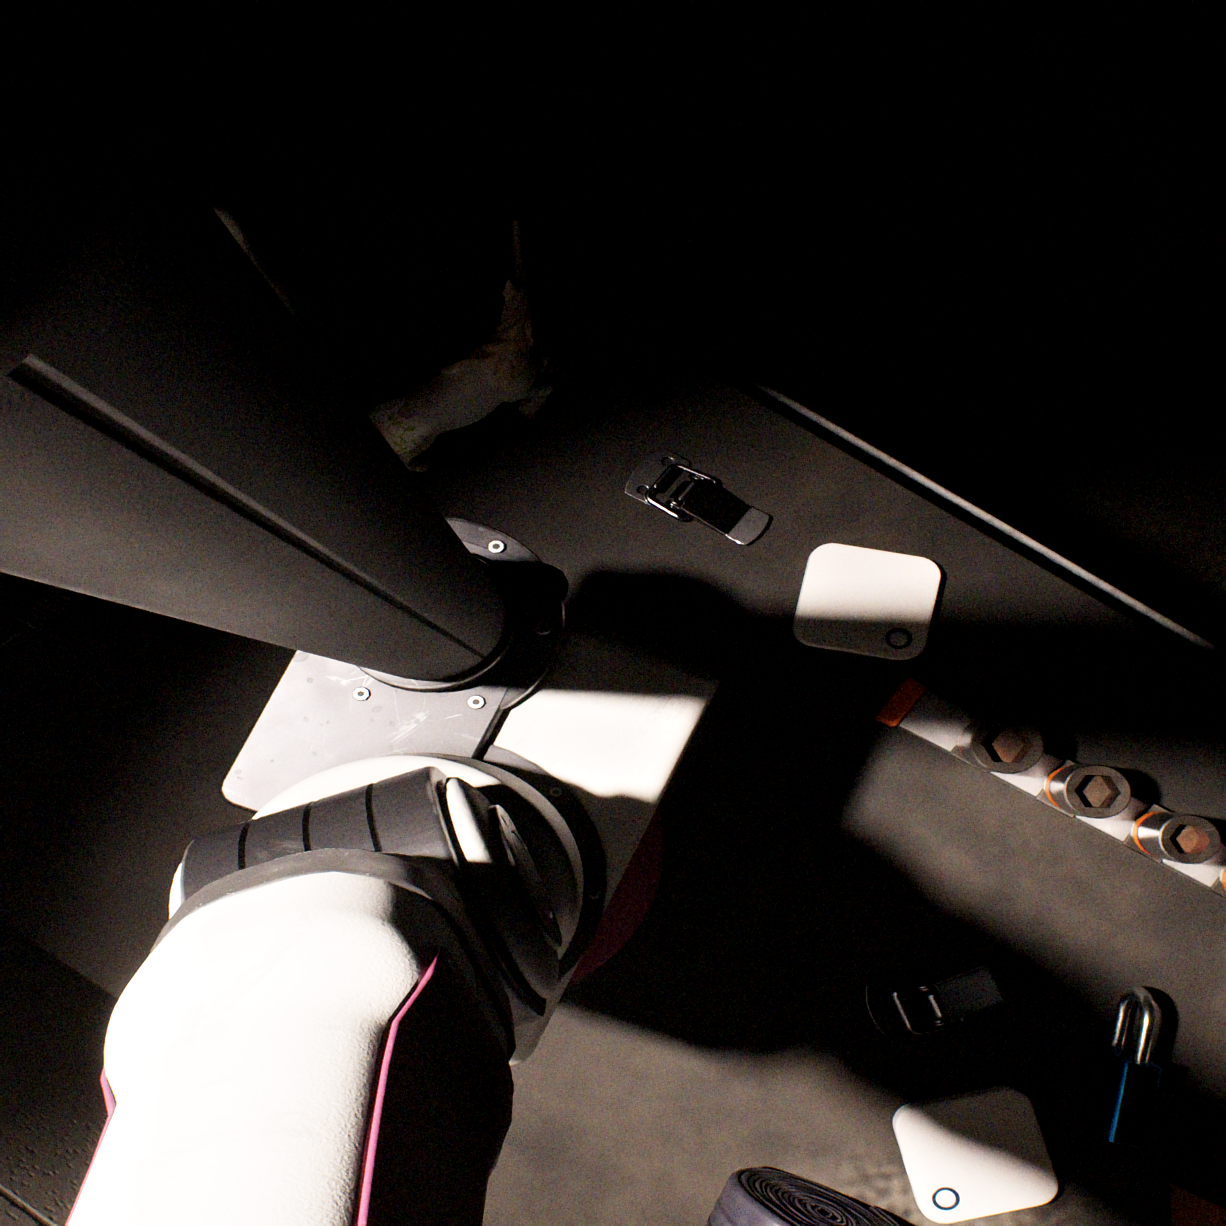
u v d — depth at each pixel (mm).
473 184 1750
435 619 310
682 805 647
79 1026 794
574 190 1749
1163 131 1385
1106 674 658
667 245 1737
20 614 646
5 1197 592
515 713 468
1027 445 1694
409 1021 230
